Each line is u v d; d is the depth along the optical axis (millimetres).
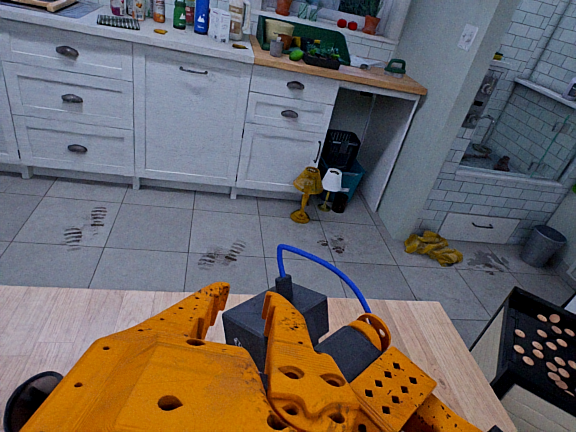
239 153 2308
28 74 1897
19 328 479
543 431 957
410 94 2277
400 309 652
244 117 2185
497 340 1133
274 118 2216
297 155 2383
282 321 137
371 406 172
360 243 2391
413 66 2448
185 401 74
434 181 2280
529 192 2508
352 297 1971
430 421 185
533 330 1122
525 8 2649
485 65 1915
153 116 2114
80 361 88
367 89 2221
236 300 592
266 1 2471
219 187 2513
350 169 2867
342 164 2847
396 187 2524
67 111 2025
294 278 1998
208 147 2265
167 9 2341
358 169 2741
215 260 1986
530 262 2589
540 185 2479
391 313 640
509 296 1233
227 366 85
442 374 557
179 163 2296
